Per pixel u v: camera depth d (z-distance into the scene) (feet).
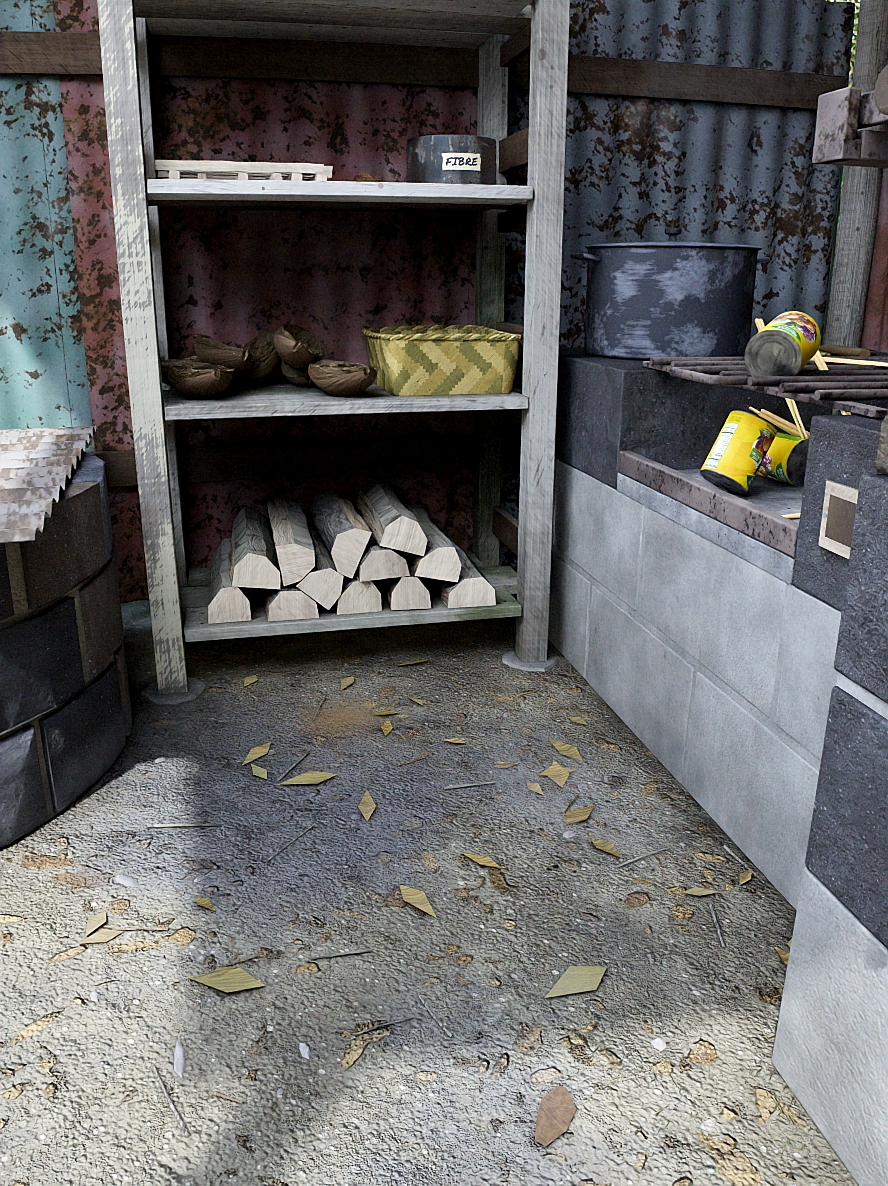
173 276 6.166
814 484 3.435
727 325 5.537
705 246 5.315
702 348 5.522
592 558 5.663
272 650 6.382
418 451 6.850
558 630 6.356
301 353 5.617
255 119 6.000
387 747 5.076
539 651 6.139
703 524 4.282
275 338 5.730
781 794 3.798
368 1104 2.854
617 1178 2.605
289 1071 2.974
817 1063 2.732
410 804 4.527
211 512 6.743
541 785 4.700
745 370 4.493
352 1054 3.046
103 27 4.509
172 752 5.006
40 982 3.338
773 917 3.710
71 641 4.368
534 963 3.467
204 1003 3.258
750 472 4.520
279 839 4.236
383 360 5.649
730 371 4.225
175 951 3.513
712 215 6.877
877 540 2.340
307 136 6.114
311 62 5.893
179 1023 3.165
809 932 2.742
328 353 6.550
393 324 6.611
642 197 6.699
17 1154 2.651
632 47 6.384
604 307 5.685
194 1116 2.800
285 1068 2.986
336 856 4.115
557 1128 2.764
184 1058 3.011
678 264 5.367
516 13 5.241
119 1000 3.262
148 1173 2.607
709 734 4.368
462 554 6.413
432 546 5.902
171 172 4.911
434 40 5.871
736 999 3.280
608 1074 2.966
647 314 5.501
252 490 6.746
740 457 4.495
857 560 2.424
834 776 2.581
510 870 4.021
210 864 4.048
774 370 4.088
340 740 5.150
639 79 6.377
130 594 6.777
